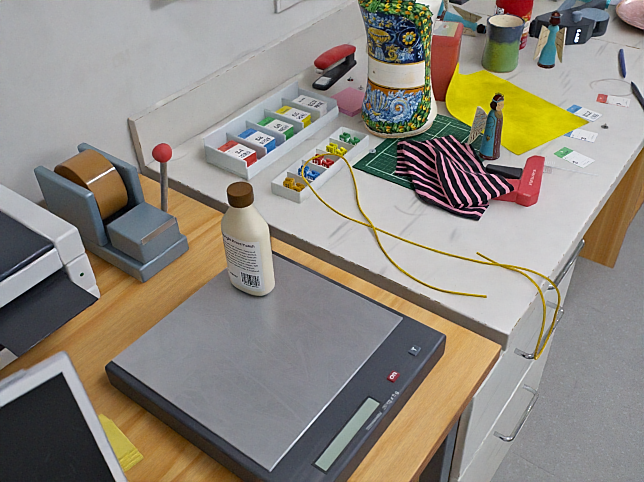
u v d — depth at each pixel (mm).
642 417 1753
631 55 1414
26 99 924
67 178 908
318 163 1105
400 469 675
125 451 676
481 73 1365
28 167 967
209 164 1129
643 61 1390
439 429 710
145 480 674
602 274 2184
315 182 1047
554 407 1786
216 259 937
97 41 983
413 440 701
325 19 1397
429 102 1150
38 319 750
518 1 1372
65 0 916
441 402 737
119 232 880
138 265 886
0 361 778
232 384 713
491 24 1316
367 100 1164
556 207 1008
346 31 1479
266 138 1136
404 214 1005
